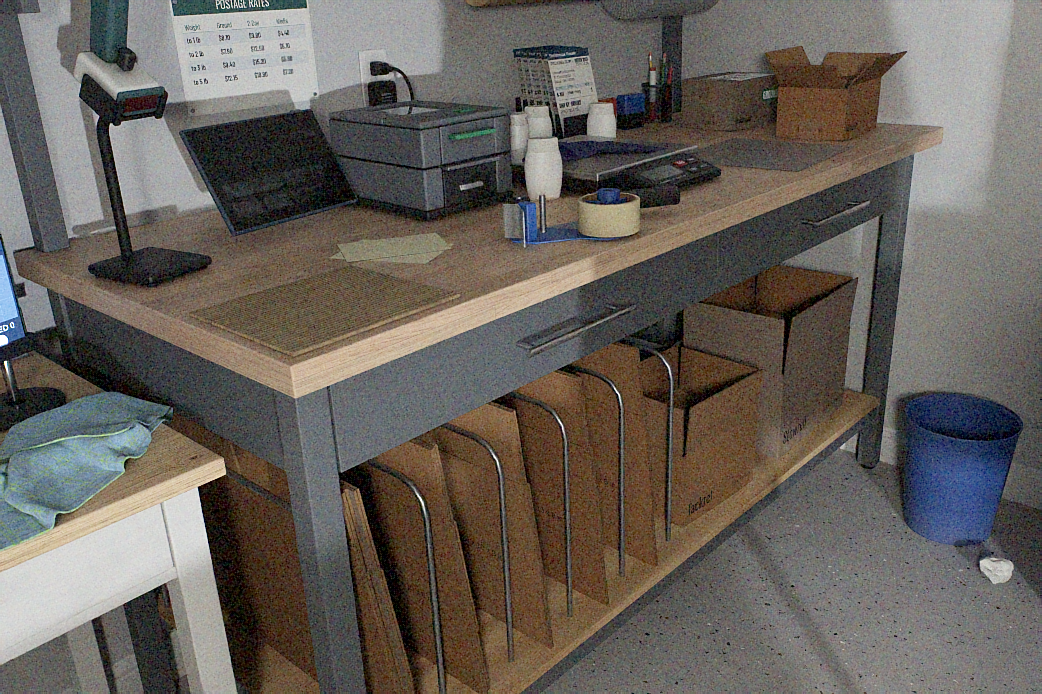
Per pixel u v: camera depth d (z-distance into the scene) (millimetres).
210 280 1268
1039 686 1742
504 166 1613
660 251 1423
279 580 1429
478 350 1244
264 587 1492
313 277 1244
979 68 2111
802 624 1935
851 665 1816
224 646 1205
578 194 1675
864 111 2131
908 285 2374
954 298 2304
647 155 1748
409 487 1315
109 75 1186
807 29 2355
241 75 1686
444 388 1212
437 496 1293
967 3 2088
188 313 1140
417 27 1956
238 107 1695
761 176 1754
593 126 2030
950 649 1846
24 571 991
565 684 1800
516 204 1368
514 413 1357
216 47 1639
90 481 1058
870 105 2153
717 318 2127
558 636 1598
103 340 1400
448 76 2049
